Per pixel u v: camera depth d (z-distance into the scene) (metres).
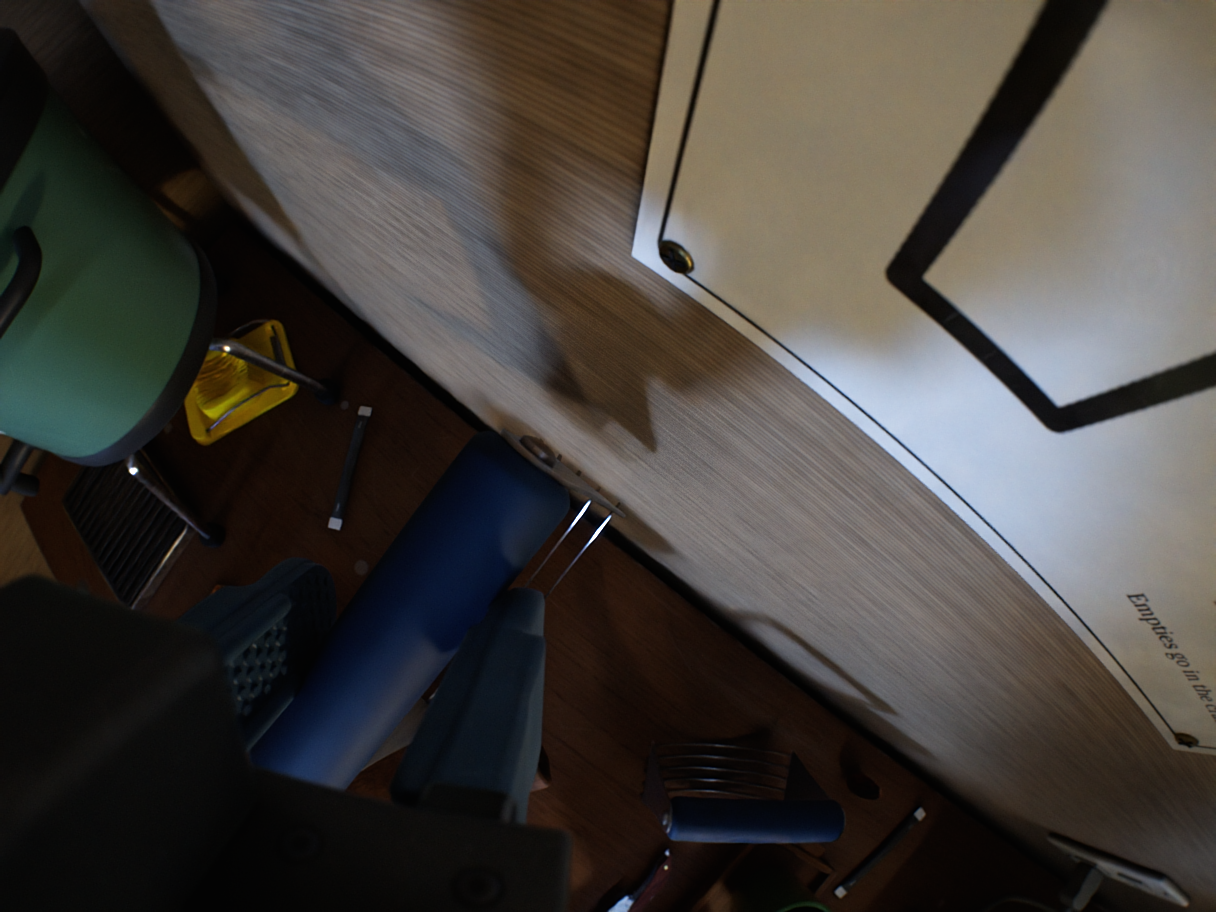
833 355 0.092
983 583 0.113
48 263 0.177
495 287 0.185
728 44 0.055
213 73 0.182
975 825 0.376
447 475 0.115
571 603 0.427
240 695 0.092
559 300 0.159
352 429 0.457
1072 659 0.103
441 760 0.066
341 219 0.246
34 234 0.163
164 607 0.411
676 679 0.414
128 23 0.193
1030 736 0.161
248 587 0.107
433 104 0.110
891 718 0.318
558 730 0.402
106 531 0.407
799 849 0.363
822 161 0.061
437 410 0.463
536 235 0.134
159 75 0.246
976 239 0.053
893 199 0.058
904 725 0.308
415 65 0.100
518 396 0.299
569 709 0.406
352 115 0.140
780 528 0.186
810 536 0.172
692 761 0.397
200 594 0.416
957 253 0.057
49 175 0.162
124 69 0.298
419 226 0.184
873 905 0.359
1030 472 0.074
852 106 0.051
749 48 0.054
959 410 0.078
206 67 0.181
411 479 0.448
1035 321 0.054
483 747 0.070
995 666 0.141
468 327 0.253
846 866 0.371
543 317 0.179
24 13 0.181
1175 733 0.079
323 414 0.460
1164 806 0.106
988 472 0.083
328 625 0.133
